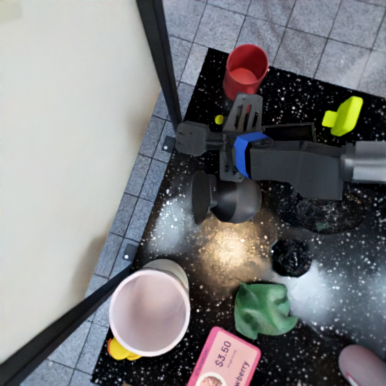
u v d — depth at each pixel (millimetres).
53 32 296
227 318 657
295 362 646
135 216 1463
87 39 356
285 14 1522
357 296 653
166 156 1483
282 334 651
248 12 1529
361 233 663
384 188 670
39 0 267
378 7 1509
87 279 682
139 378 653
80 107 389
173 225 677
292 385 643
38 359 471
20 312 426
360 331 648
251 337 633
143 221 1459
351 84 1483
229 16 1531
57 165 381
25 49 268
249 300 633
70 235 498
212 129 693
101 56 400
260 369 647
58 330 543
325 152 379
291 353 648
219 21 1530
